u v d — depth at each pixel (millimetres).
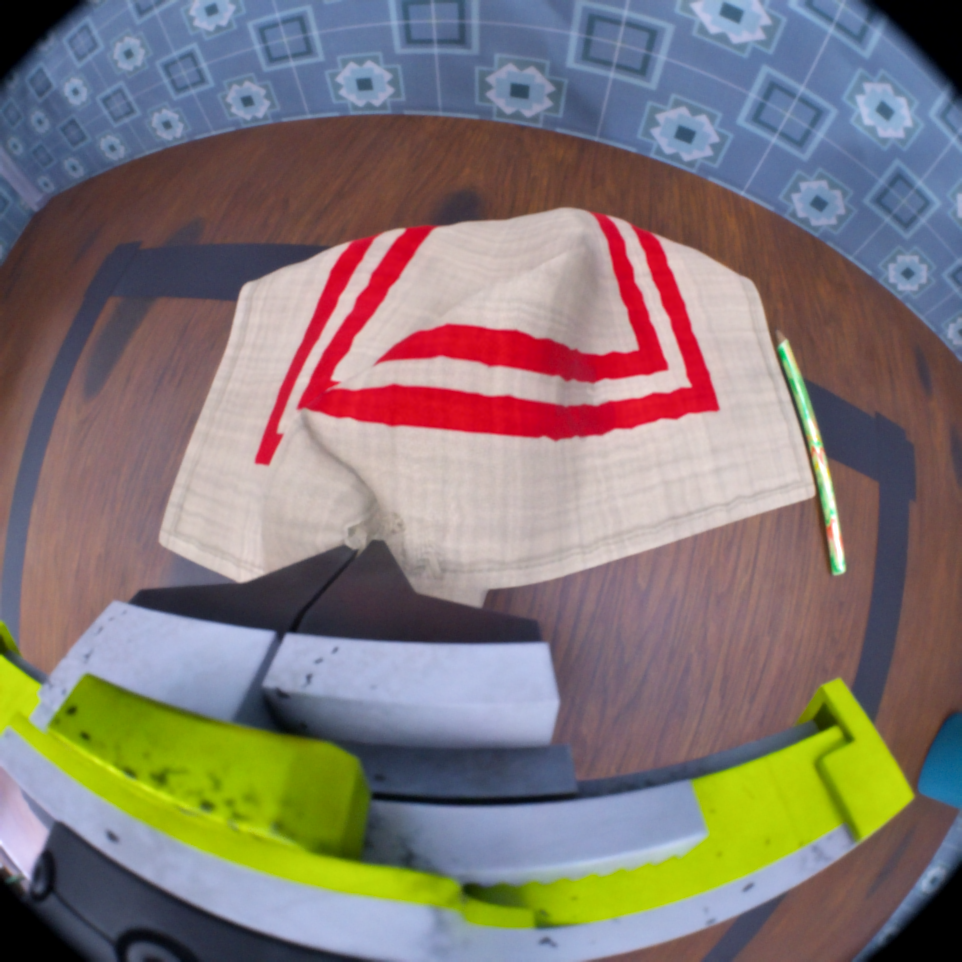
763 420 162
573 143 202
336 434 125
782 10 51
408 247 167
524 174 194
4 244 212
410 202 189
